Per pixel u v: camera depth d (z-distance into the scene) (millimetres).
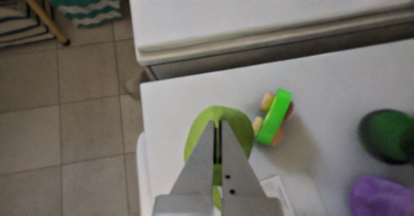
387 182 425
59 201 1379
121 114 1466
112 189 1382
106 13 1417
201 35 522
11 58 1552
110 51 1546
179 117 518
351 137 501
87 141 1439
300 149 499
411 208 371
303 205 478
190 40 524
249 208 117
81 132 1450
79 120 1464
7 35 1421
